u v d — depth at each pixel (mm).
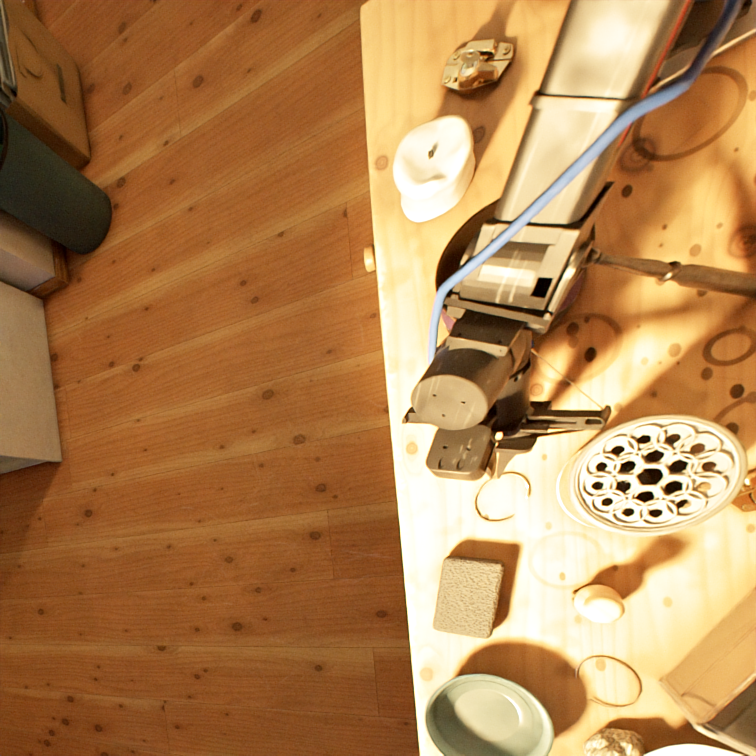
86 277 1823
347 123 1325
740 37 492
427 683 698
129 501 1827
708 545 541
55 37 1785
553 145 345
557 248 377
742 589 533
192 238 1588
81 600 2003
